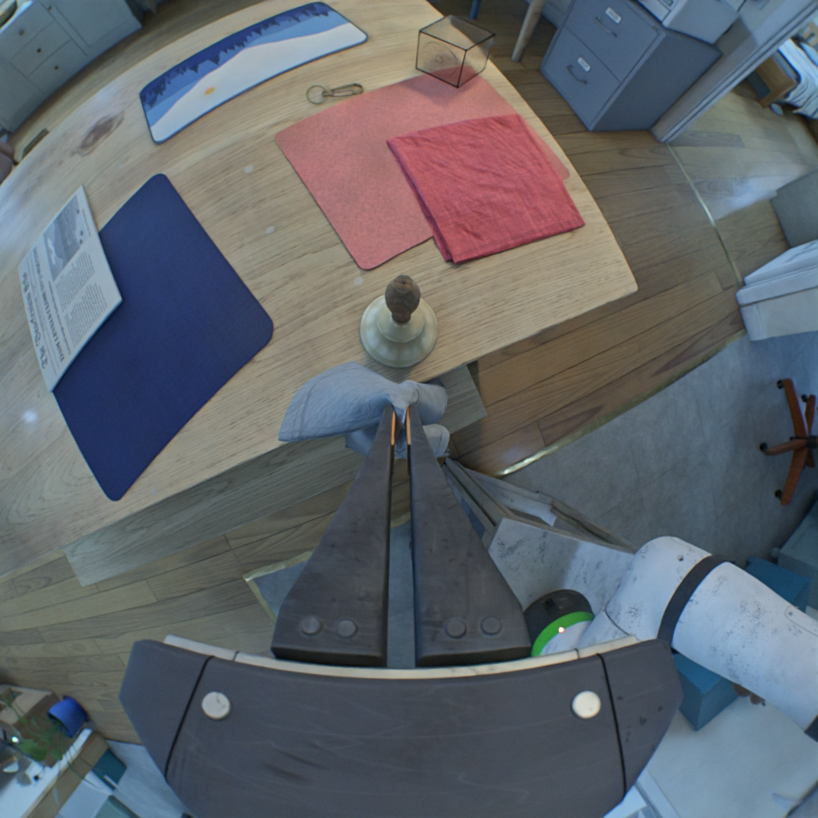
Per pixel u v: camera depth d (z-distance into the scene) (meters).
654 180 1.151
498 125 0.360
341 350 0.370
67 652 1.098
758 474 1.213
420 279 0.371
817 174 0.727
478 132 0.360
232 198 0.360
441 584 0.077
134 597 1.112
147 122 0.343
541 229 0.370
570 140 1.132
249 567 1.129
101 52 0.973
